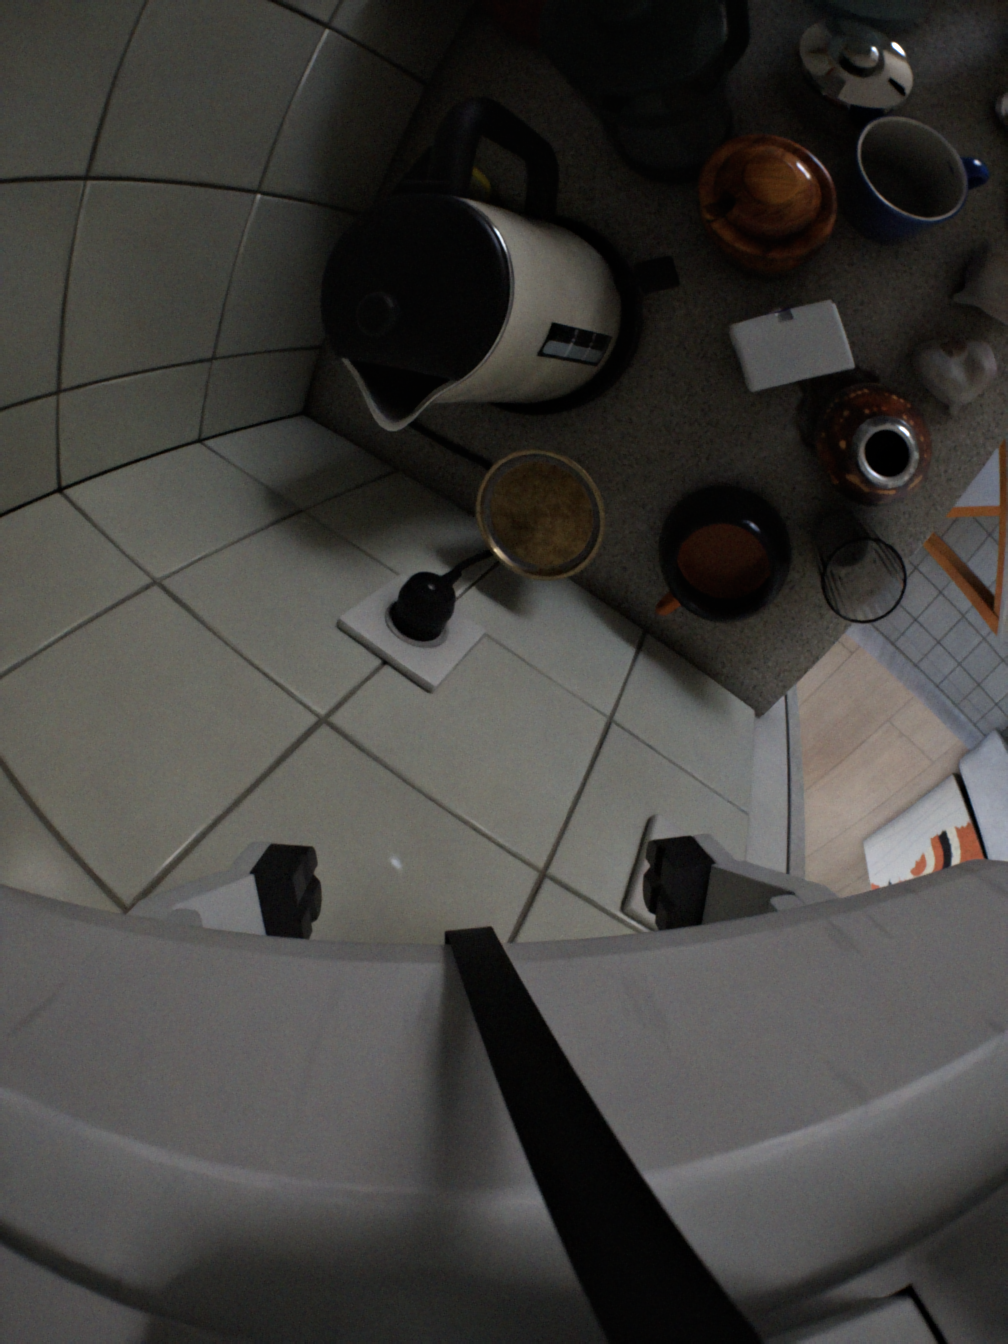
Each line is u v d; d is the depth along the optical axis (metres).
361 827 0.262
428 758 0.311
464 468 0.514
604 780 0.358
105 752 0.220
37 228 0.164
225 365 0.396
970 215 0.213
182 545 0.336
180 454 0.405
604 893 0.294
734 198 0.227
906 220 0.198
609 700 0.421
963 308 0.260
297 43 0.189
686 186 0.304
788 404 0.369
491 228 0.208
